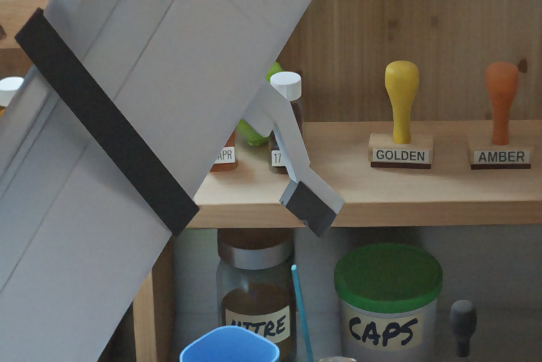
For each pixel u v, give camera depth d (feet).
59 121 1.580
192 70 1.587
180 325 4.214
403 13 4.258
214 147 1.599
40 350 1.587
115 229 1.588
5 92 3.714
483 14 4.248
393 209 3.614
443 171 3.744
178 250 4.206
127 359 4.064
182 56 1.584
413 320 3.841
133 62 1.586
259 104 1.625
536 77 4.307
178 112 1.588
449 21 4.260
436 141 3.905
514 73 3.662
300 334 4.151
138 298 3.763
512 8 4.238
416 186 3.674
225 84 1.592
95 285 1.590
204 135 1.593
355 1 4.252
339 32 4.286
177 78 1.585
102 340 1.599
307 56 4.315
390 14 4.261
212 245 4.196
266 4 1.592
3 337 1.581
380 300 3.801
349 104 4.361
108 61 1.582
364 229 4.160
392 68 3.695
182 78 1.586
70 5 1.530
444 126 3.988
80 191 1.581
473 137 3.780
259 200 3.635
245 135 3.862
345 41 4.295
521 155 3.721
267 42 1.596
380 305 3.799
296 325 4.195
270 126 1.628
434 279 3.895
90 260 1.587
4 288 1.577
